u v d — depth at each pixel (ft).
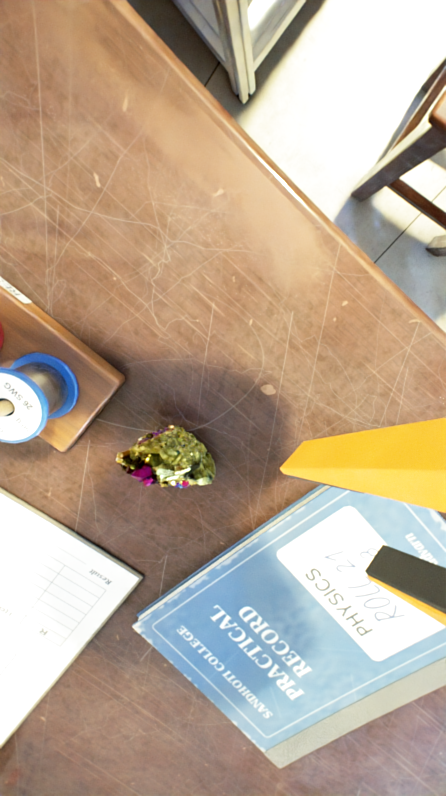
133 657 1.316
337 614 1.153
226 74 3.280
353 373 0.975
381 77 3.220
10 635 1.305
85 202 0.899
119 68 0.820
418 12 3.098
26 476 1.133
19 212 0.916
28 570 1.223
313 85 3.261
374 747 1.354
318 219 0.878
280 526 1.077
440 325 3.752
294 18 3.151
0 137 0.874
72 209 0.905
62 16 0.804
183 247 0.912
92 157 0.871
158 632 1.221
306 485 1.081
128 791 1.502
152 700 1.366
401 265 3.614
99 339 0.994
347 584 1.119
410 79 3.213
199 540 1.162
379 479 0.252
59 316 0.983
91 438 1.082
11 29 0.817
